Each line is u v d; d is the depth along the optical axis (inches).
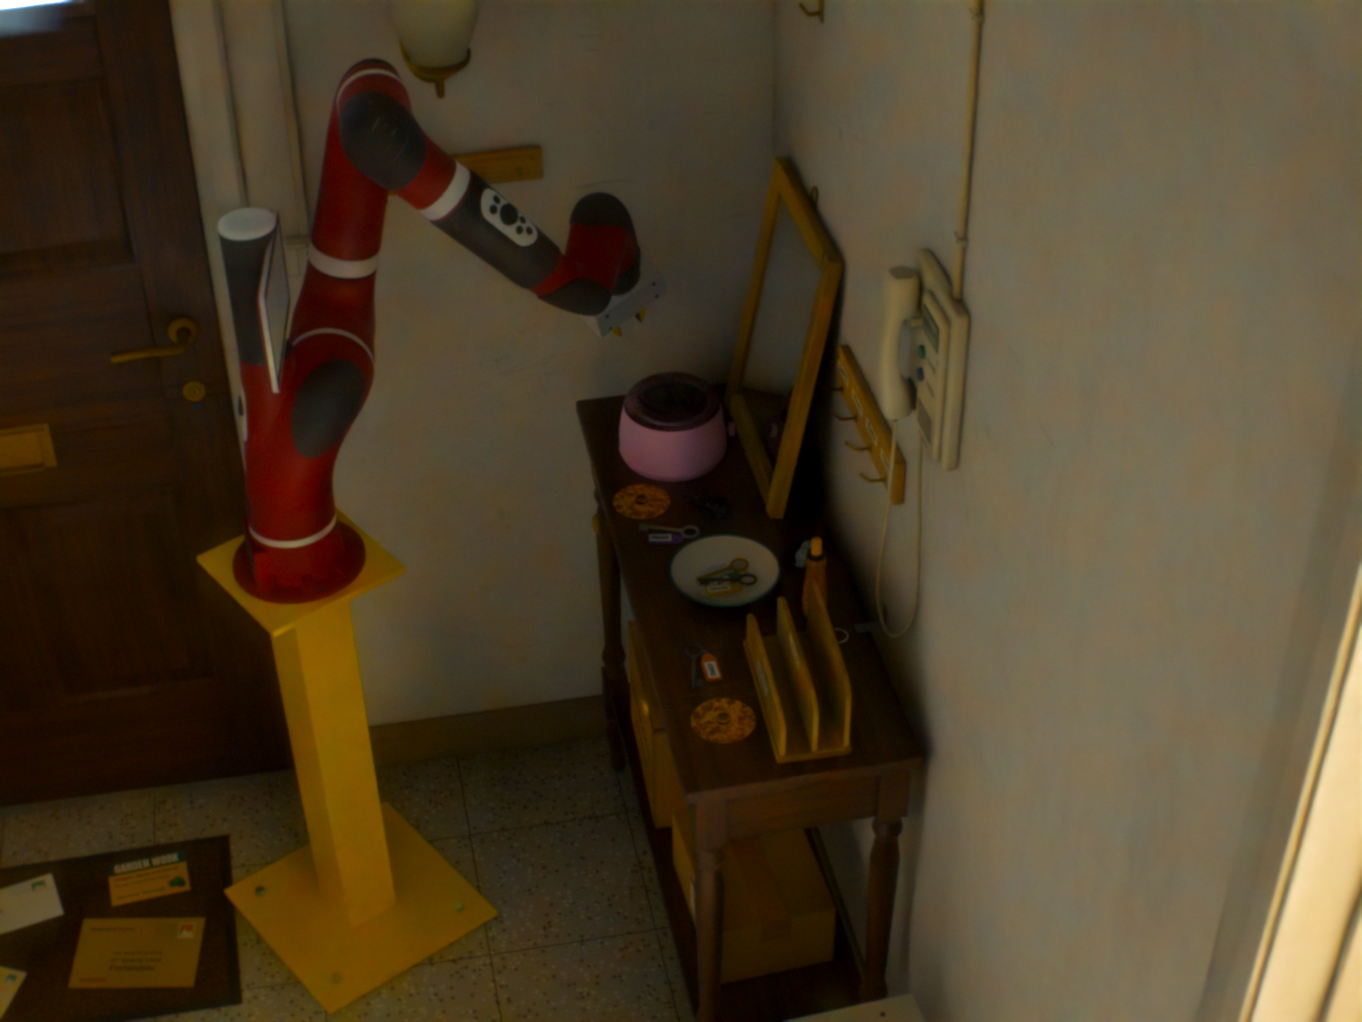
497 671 149.61
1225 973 68.57
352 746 129.64
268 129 119.99
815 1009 123.14
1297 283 58.41
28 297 123.28
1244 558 64.75
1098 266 74.45
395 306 129.26
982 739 97.87
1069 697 84.09
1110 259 73.15
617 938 138.49
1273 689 63.67
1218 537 66.66
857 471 116.62
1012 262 84.27
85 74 115.40
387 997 134.17
